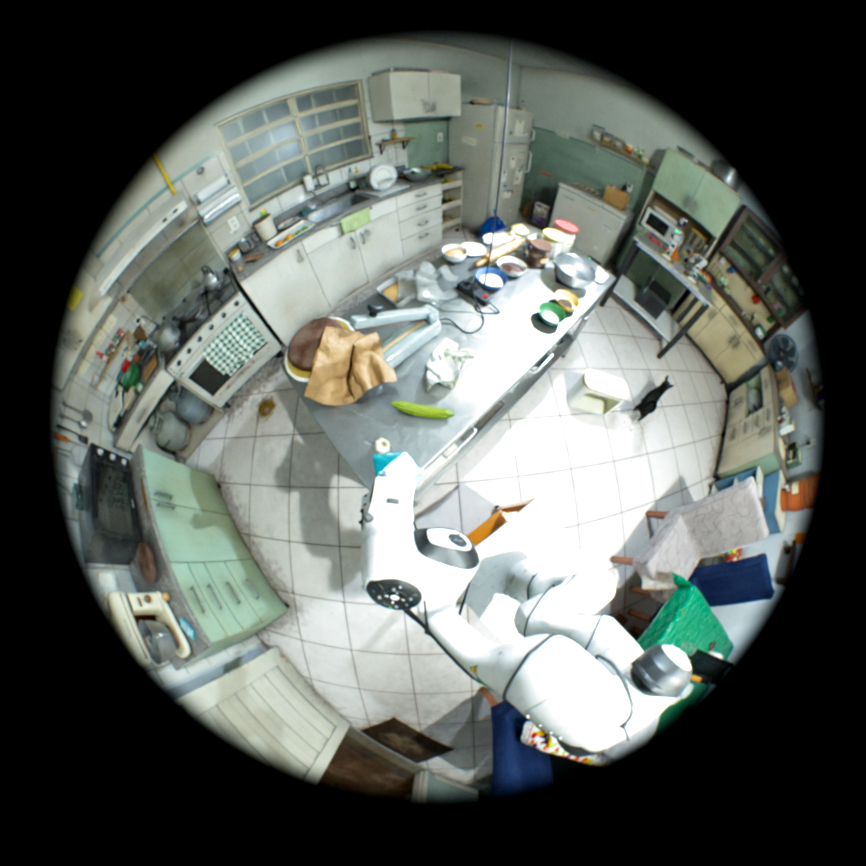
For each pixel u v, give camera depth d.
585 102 0.861
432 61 0.614
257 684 0.635
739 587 0.464
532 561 0.749
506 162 1.637
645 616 0.944
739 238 0.757
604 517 1.443
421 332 0.854
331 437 0.800
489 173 1.754
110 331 0.683
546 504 1.506
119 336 0.765
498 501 1.529
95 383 0.663
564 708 0.111
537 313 0.978
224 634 0.575
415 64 0.616
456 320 0.963
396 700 0.976
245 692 0.510
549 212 2.315
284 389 1.862
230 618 0.696
